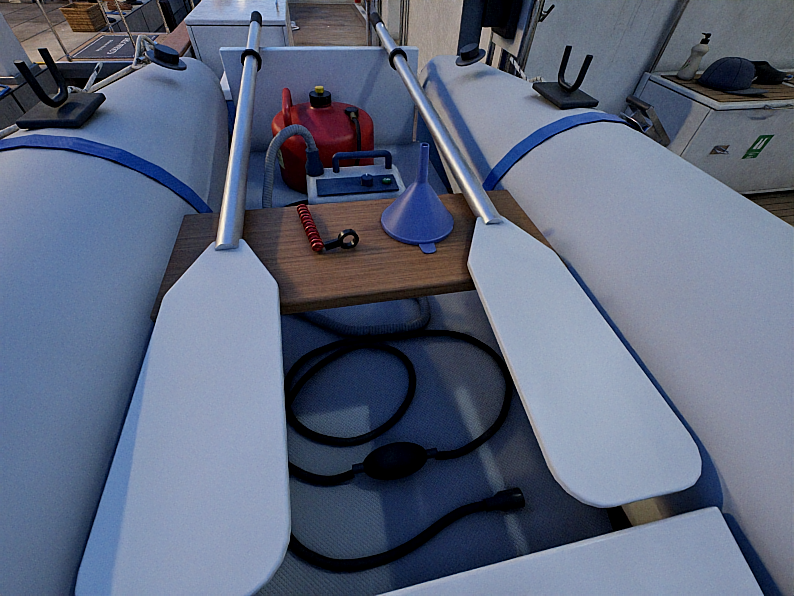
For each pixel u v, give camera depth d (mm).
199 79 972
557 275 465
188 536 267
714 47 1760
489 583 266
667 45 1706
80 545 268
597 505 297
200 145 725
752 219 422
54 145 481
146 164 540
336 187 864
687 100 1583
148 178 530
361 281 466
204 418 324
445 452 548
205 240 511
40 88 507
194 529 270
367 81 1152
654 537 290
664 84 1676
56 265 367
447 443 573
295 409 603
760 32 1754
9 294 327
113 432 323
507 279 456
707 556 283
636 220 462
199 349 369
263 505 282
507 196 626
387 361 675
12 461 262
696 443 343
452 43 2326
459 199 613
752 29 1735
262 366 360
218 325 389
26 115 523
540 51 1608
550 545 485
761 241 395
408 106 1235
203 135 768
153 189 524
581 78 651
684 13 1618
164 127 655
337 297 449
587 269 478
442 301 787
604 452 322
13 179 423
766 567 291
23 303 328
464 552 475
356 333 697
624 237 458
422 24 2858
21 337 310
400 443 525
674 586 269
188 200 570
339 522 493
